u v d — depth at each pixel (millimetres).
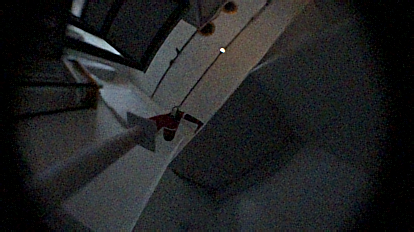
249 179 572
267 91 398
